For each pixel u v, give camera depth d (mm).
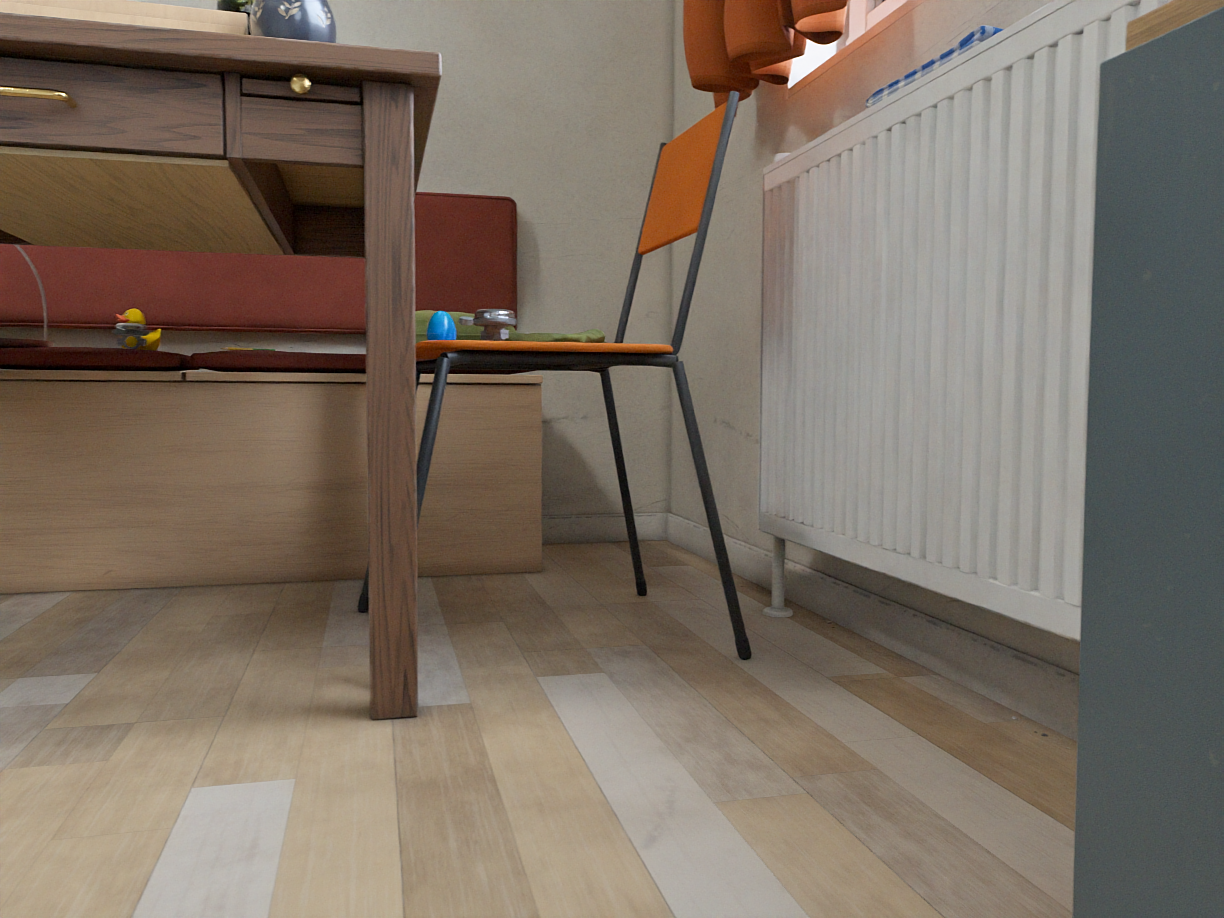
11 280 2103
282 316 2243
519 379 2028
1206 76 414
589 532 2500
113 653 1415
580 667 1348
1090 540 483
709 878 761
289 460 1939
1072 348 899
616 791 926
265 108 1071
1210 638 415
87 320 2149
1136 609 454
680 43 2433
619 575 2039
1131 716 458
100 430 1854
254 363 1908
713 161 1424
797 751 1033
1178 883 433
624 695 1223
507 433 2041
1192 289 422
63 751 1028
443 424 2008
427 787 934
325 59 1041
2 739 1064
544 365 1675
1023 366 976
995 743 1060
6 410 1815
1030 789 937
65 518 1849
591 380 2490
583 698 1210
